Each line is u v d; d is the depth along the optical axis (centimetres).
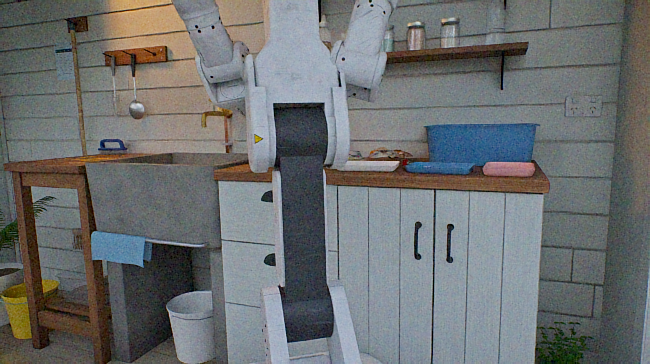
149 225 173.6
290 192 98.1
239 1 209.2
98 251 178.2
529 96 169.3
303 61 97.4
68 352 208.4
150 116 238.8
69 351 209.3
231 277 162.2
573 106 162.0
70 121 261.5
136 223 176.0
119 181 175.1
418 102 185.1
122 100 244.4
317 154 98.7
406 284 137.5
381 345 143.7
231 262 161.2
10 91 277.1
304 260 100.2
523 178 121.4
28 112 273.8
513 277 125.4
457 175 130.0
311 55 97.8
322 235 100.9
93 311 193.2
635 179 134.2
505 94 172.3
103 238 176.7
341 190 141.1
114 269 192.4
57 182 191.4
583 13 159.0
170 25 225.6
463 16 173.9
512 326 127.4
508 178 122.0
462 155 153.4
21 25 266.6
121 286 192.3
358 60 98.3
